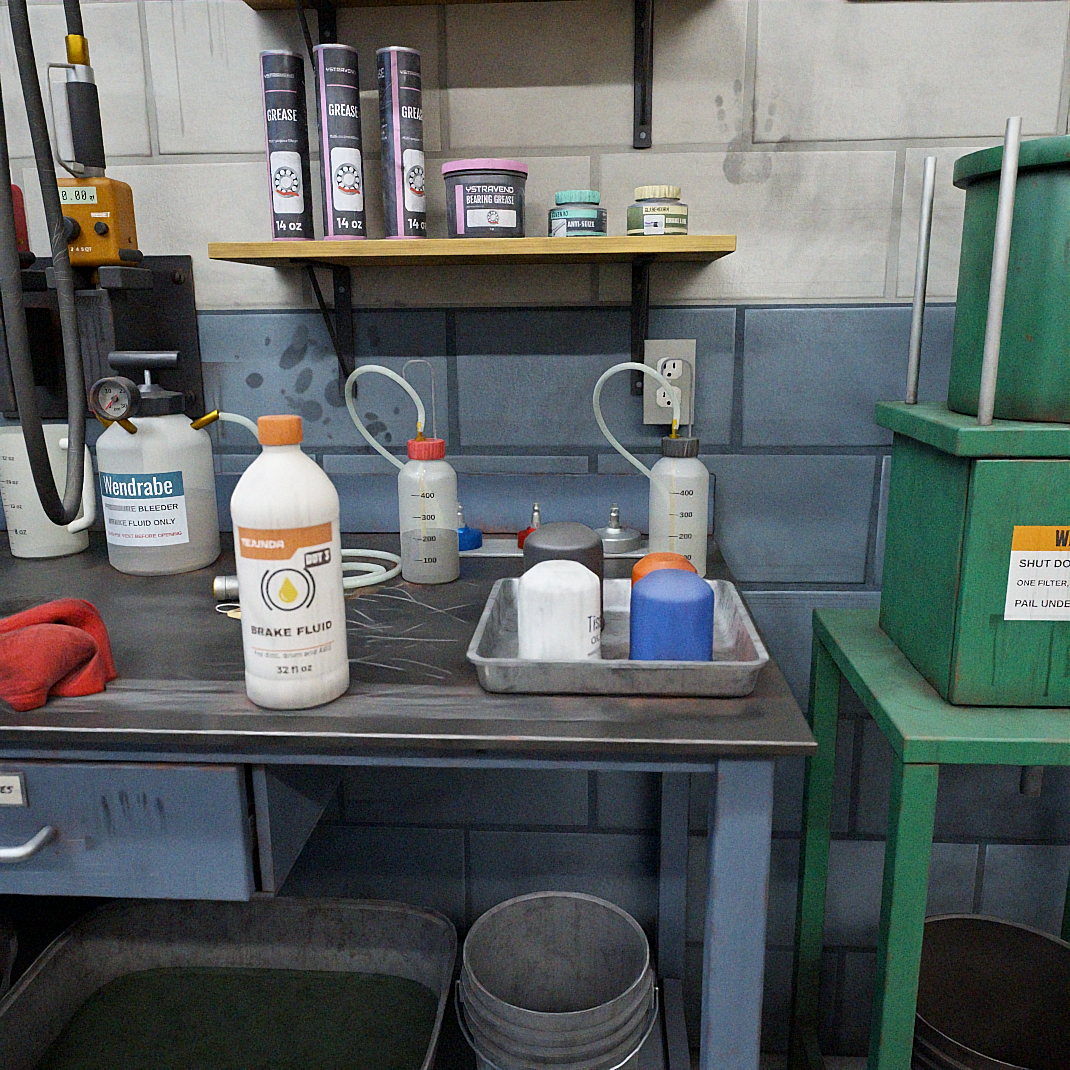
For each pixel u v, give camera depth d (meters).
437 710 0.757
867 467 1.330
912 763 0.936
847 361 1.298
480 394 1.340
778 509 1.352
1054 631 0.966
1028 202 0.930
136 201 1.310
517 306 1.311
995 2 1.186
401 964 1.402
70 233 1.170
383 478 1.352
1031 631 0.967
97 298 1.208
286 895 1.550
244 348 1.348
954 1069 1.112
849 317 1.284
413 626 0.962
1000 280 0.907
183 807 0.774
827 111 1.227
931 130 1.224
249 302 1.332
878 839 1.462
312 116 1.268
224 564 1.210
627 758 0.737
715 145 1.247
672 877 1.416
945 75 1.209
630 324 1.305
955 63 1.205
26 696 0.759
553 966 1.261
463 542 1.240
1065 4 1.182
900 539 1.160
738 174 1.252
